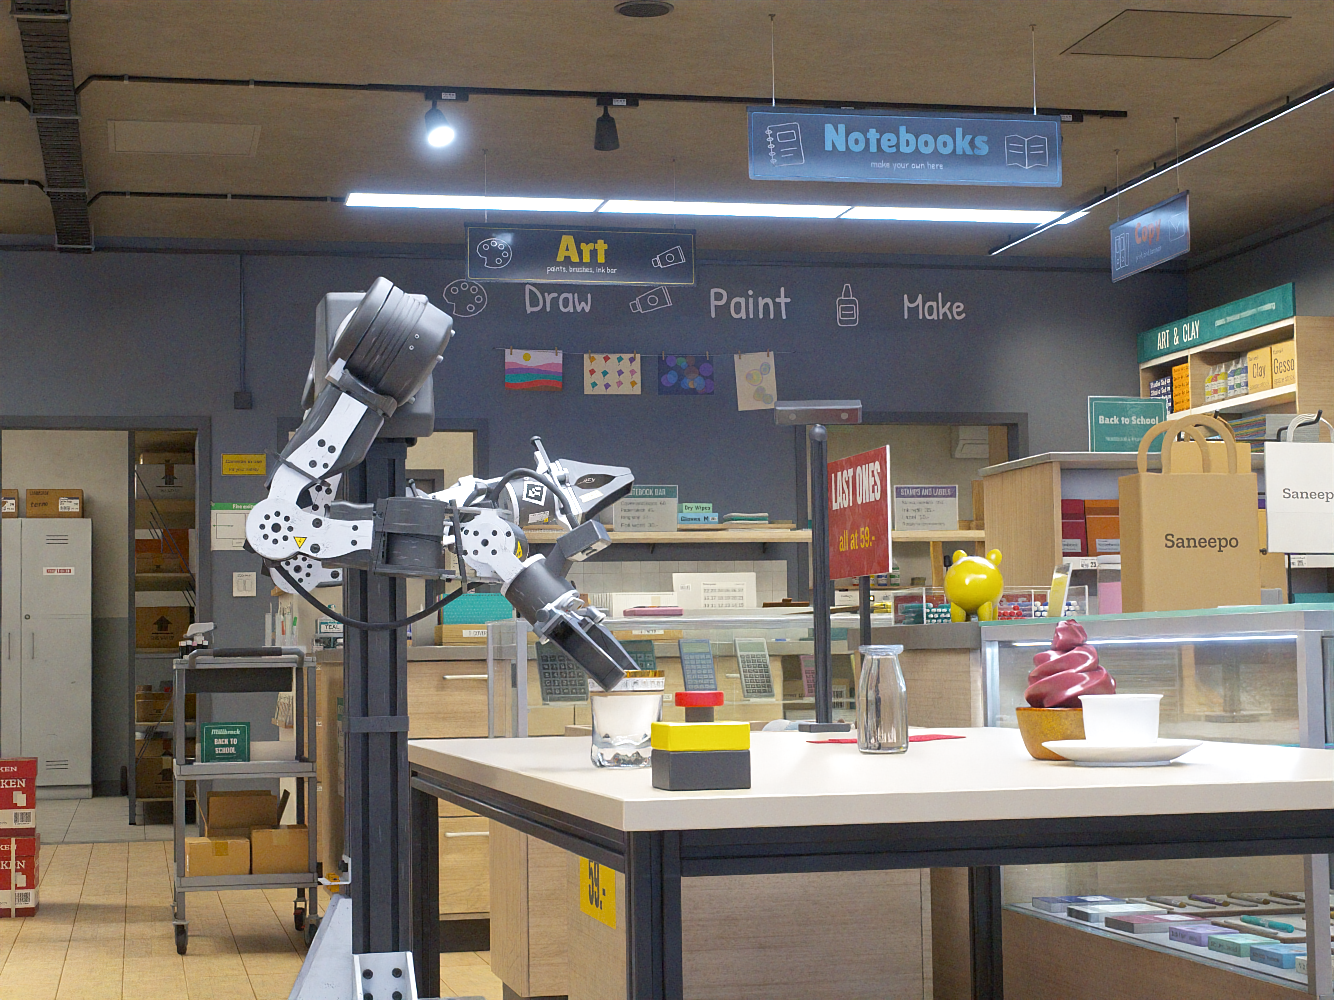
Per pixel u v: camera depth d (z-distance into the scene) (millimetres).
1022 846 1909
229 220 11554
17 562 15737
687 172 10590
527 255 10060
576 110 9365
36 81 8359
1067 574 3544
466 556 2375
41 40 8197
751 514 12333
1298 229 11864
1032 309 12951
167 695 13636
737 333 12585
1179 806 1924
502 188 10881
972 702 3712
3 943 7469
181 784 7115
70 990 6352
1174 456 4287
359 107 9257
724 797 1843
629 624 5939
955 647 3750
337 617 2431
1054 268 12977
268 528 2333
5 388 11761
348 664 2510
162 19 7956
